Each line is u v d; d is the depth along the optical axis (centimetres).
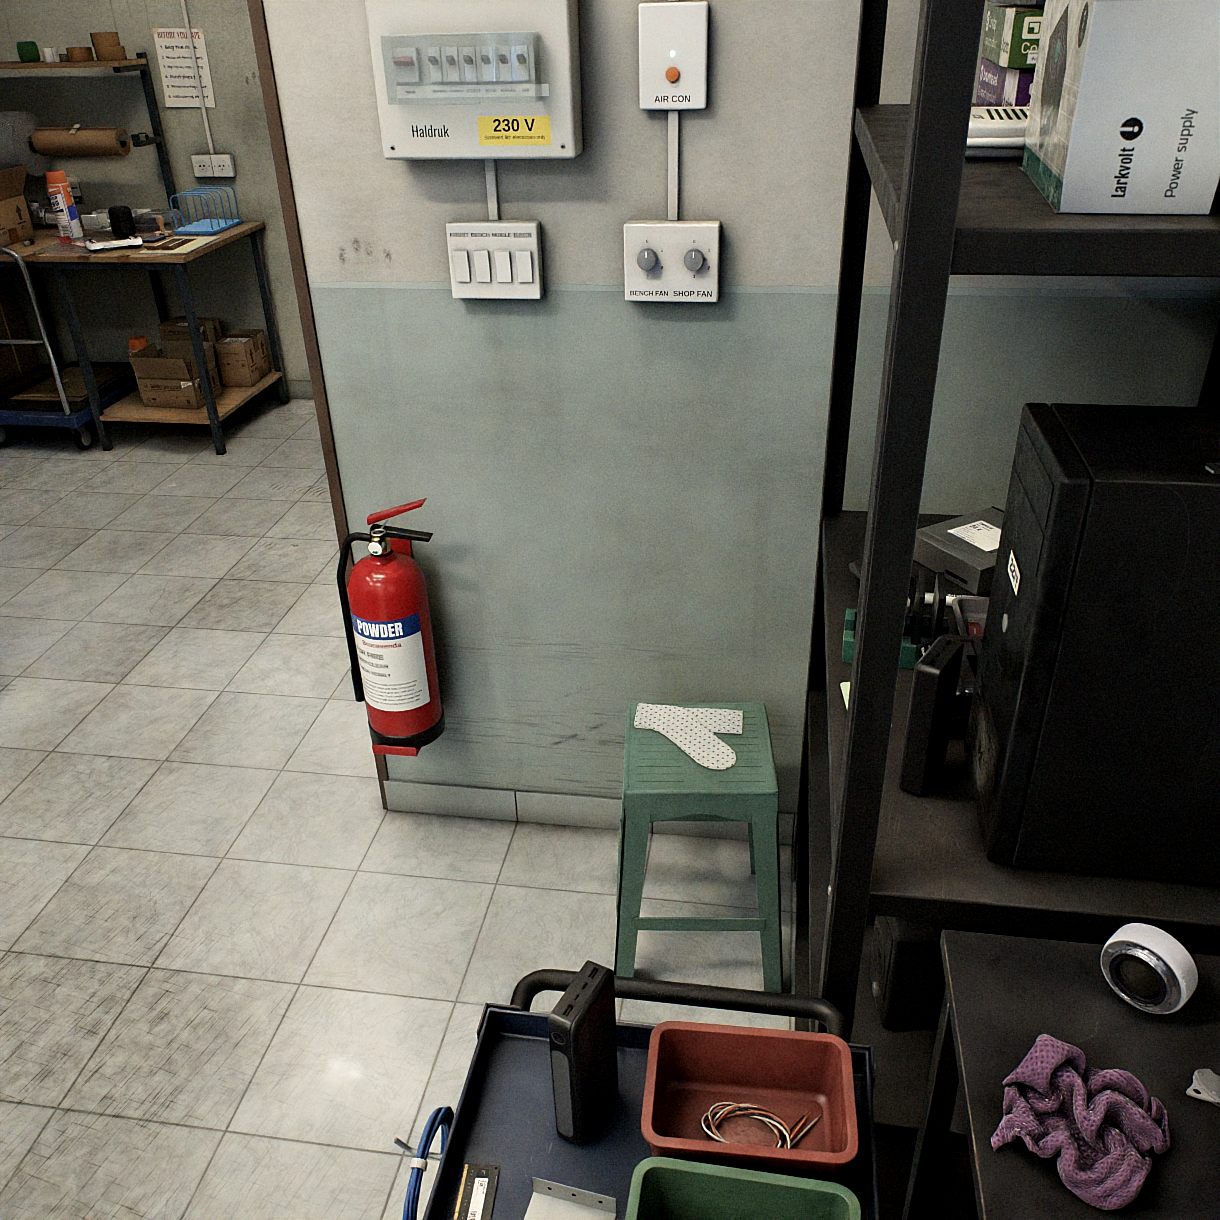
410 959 204.6
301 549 358.1
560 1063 92.6
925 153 71.5
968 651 129.9
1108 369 171.1
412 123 161.7
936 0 67.1
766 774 179.2
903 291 76.1
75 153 431.3
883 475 83.1
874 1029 132.5
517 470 196.0
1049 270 74.2
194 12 418.1
